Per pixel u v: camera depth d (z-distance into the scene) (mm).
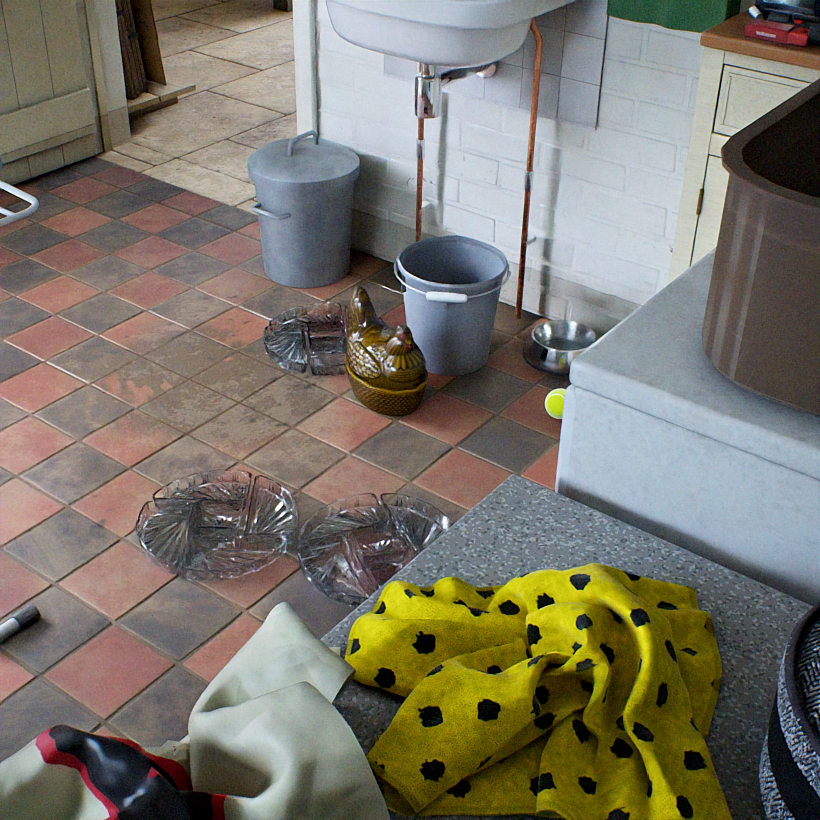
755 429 762
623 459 838
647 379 808
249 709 575
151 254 3201
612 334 859
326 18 2958
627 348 843
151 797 529
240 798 547
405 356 2483
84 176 3647
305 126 3136
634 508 851
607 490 860
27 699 1868
